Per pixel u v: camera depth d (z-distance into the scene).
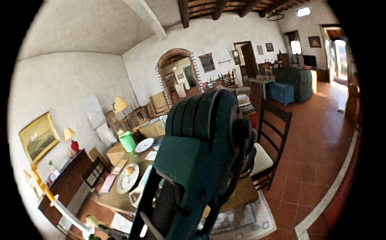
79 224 0.541
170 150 0.077
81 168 1.422
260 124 0.906
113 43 3.069
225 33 4.026
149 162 0.891
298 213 0.336
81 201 1.227
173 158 0.070
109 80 3.568
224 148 0.065
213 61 4.659
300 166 0.717
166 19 3.266
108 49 3.234
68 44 1.174
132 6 1.384
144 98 5.516
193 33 4.162
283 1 1.162
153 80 5.137
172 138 0.083
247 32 3.825
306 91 1.506
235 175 0.064
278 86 2.017
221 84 2.364
